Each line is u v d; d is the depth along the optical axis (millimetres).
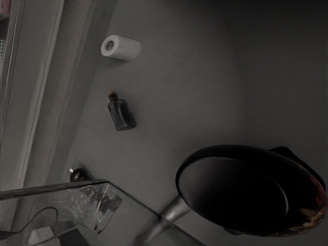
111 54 379
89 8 440
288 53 227
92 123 507
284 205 150
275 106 235
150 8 374
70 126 546
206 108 295
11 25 289
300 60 219
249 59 255
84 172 494
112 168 448
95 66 494
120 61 433
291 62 225
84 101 528
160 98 355
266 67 242
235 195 174
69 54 476
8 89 329
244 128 258
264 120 243
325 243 204
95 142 497
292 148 223
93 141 503
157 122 359
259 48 247
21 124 444
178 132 328
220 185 184
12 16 284
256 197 163
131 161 405
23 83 404
